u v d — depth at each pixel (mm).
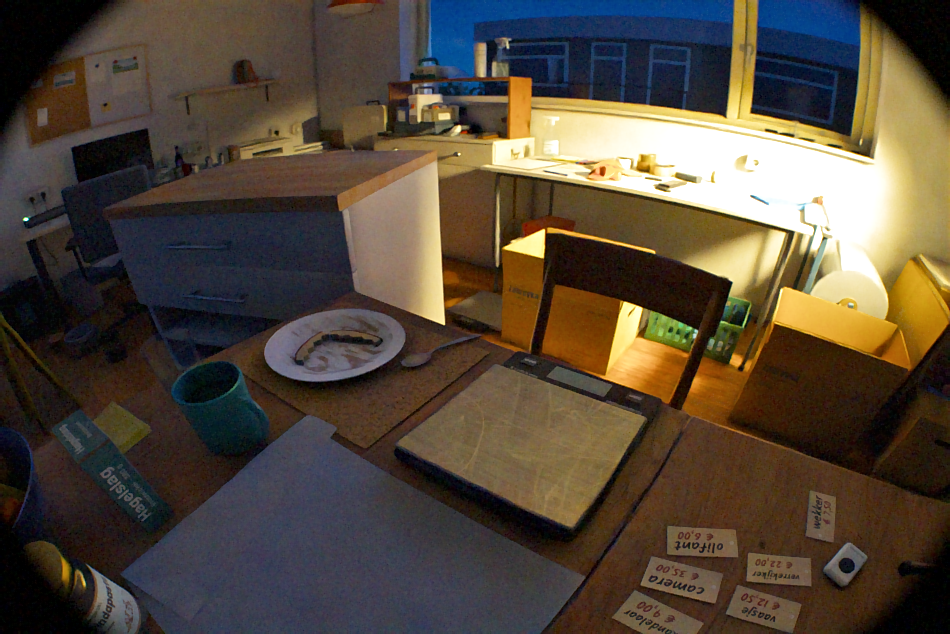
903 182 1349
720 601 286
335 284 932
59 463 383
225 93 2603
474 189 2347
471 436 441
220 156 2557
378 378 569
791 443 1329
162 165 2261
